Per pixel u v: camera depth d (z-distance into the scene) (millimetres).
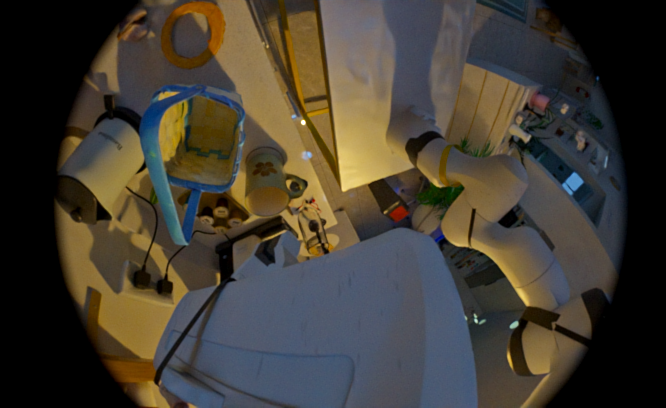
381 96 393
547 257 173
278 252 99
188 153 265
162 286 246
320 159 1546
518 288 211
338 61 294
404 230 55
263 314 53
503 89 811
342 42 263
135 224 258
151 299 215
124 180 159
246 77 239
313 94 1071
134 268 204
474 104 1152
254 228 549
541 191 1311
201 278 444
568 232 995
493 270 2238
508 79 728
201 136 278
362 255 55
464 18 240
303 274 61
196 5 100
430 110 477
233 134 295
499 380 863
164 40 112
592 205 975
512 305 2106
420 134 409
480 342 1960
